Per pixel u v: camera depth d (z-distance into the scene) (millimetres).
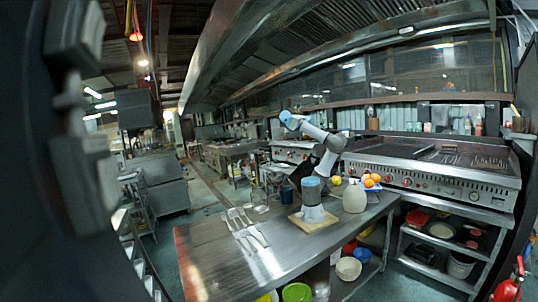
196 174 5231
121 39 2259
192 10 2513
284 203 1107
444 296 942
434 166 924
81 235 104
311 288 1017
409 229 1142
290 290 932
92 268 110
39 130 69
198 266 640
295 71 2895
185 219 2497
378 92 4331
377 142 1790
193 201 3166
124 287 158
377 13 1385
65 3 54
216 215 1060
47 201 74
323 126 2805
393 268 1324
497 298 540
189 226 944
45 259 67
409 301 998
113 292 129
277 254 698
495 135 1151
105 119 6820
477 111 1204
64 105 94
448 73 2870
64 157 90
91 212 110
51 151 82
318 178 866
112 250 166
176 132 8928
